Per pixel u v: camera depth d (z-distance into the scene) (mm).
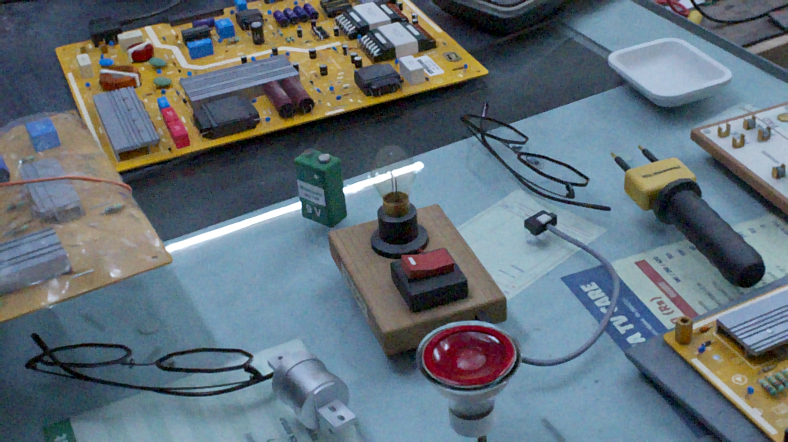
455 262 643
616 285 663
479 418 556
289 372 590
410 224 668
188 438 608
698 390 586
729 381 585
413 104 889
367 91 865
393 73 872
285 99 847
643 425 591
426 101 891
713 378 587
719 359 599
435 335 560
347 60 921
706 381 591
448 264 632
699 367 595
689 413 595
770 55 994
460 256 669
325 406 580
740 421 566
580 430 592
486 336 559
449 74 887
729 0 1172
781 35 1099
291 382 586
